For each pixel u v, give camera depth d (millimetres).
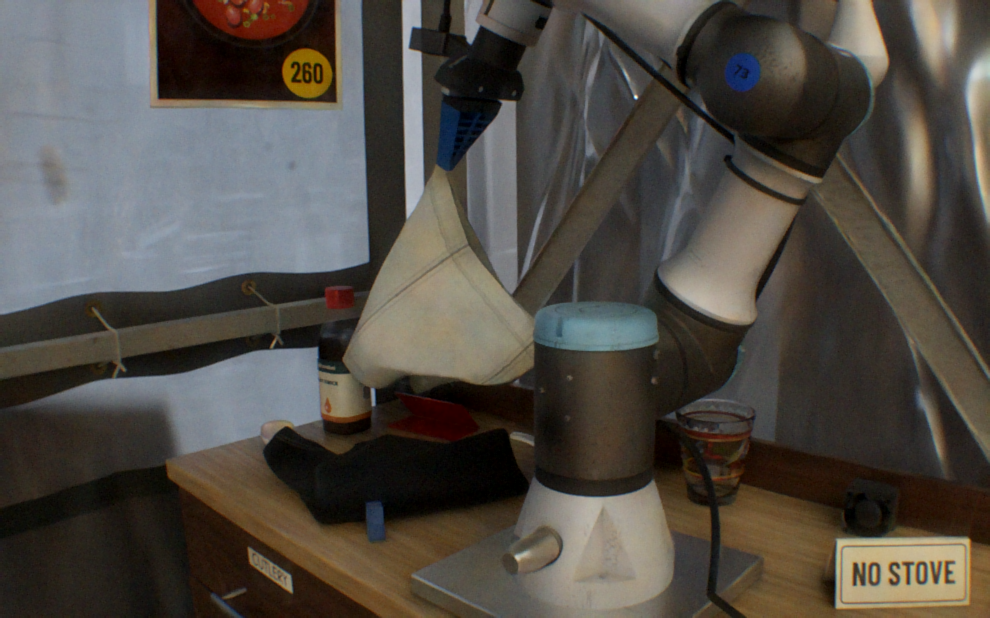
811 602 578
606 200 961
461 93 718
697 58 492
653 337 558
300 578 720
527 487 800
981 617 532
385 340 800
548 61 3302
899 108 1038
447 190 805
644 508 568
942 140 1003
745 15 485
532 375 3631
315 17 926
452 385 1102
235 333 979
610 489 557
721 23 482
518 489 796
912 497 688
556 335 549
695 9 494
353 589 643
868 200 741
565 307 590
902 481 694
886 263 745
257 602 800
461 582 596
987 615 533
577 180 3291
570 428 553
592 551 558
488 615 554
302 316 1048
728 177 594
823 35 1097
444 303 795
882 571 566
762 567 639
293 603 740
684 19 497
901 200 1058
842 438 1170
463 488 785
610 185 953
